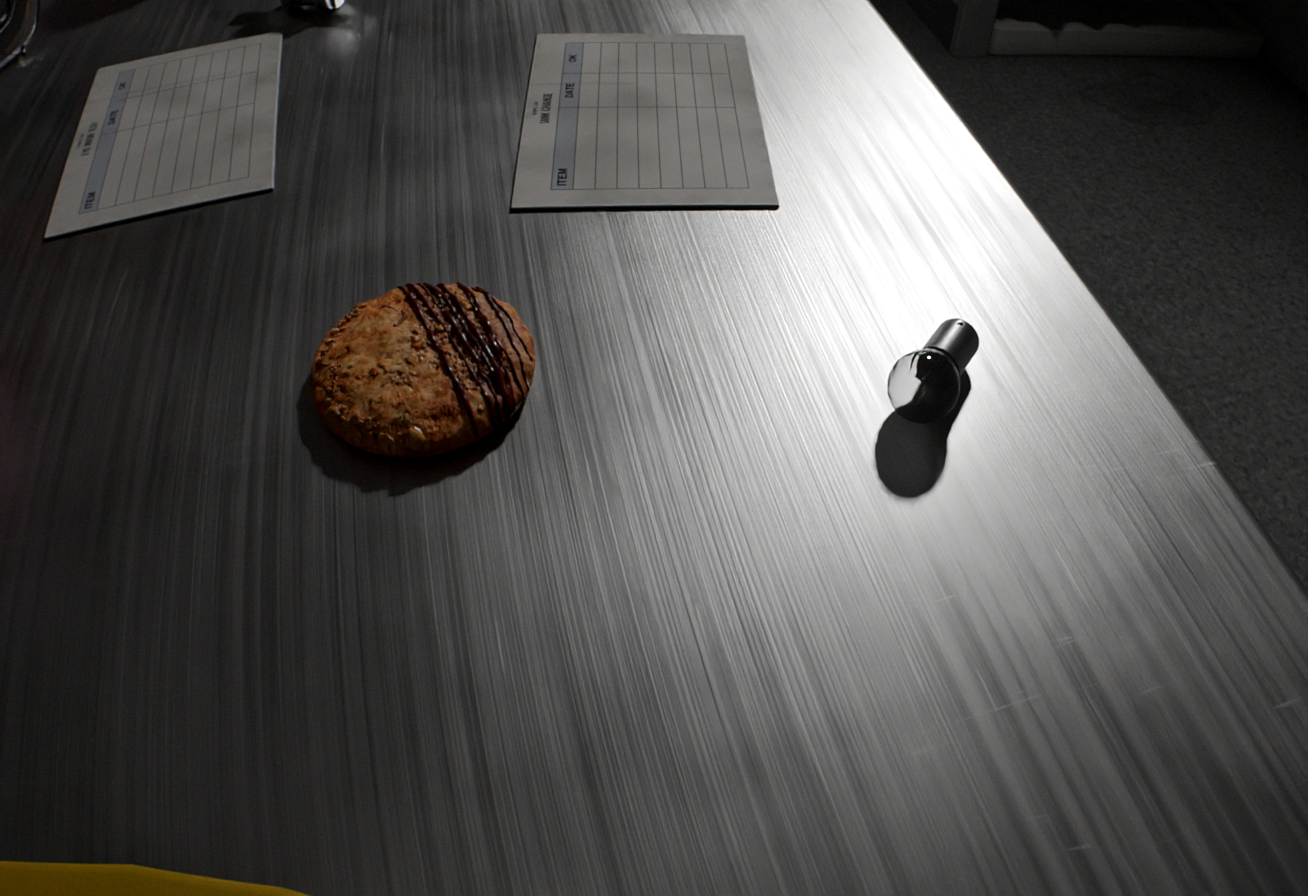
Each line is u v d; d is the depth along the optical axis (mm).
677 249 383
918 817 241
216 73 423
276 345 312
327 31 467
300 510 269
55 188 347
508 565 272
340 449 287
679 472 307
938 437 336
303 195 370
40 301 301
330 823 207
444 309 320
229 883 148
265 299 326
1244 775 262
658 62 481
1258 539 326
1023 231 430
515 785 227
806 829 234
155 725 210
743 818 233
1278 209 2270
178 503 259
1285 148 2506
